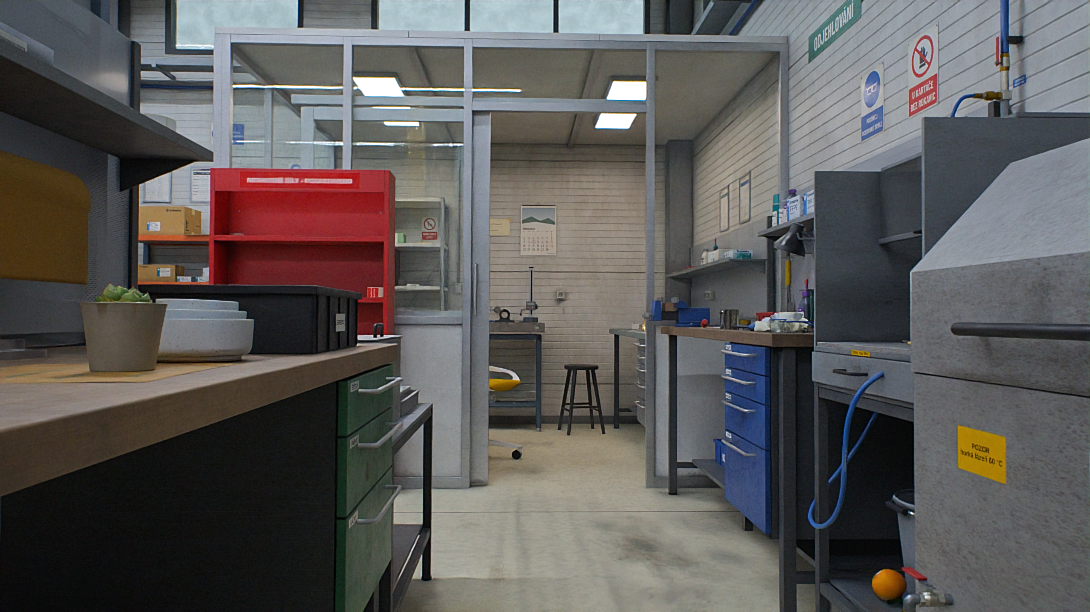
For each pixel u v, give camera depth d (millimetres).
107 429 544
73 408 530
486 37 4155
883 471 2318
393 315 4074
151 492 1278
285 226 4091
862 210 2184
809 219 3318
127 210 1758
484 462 4161
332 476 1288
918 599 1342
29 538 1270
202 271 6548
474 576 2712
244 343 1072
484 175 4196
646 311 4150
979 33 2453
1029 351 1138
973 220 1426
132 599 1273
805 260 3817
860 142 3303
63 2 1514
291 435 1287
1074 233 1088
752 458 2433
